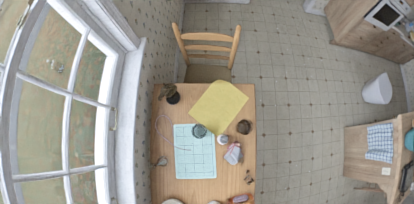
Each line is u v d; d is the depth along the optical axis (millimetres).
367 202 1179
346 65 1700
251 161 809
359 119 1514
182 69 1740
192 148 835
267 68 1713
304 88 1645
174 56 1629
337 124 1525
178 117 879
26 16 180
